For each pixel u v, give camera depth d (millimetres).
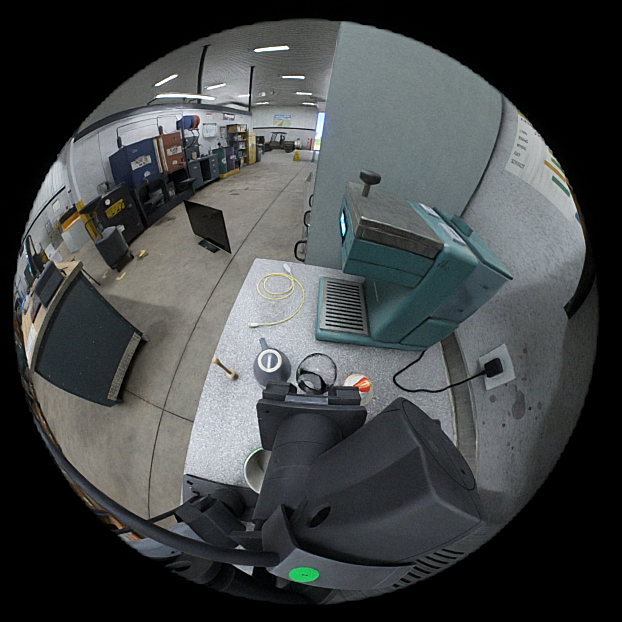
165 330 1274
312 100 8596
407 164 286
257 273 514
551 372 90
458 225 212
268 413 139
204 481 191
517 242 187
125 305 1345
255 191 3474
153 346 1168
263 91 6260
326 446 102
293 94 7219
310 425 120
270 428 142
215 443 247
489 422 205
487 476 131
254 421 285
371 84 144
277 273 518
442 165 257
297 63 2488
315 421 125
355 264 213
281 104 10477
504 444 139
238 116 4142
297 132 13659
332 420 134
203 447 237
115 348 811
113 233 1306
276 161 6988
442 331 311
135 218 1946
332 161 318
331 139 274
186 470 201
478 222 301
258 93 6629
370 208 183
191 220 1900
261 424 142
